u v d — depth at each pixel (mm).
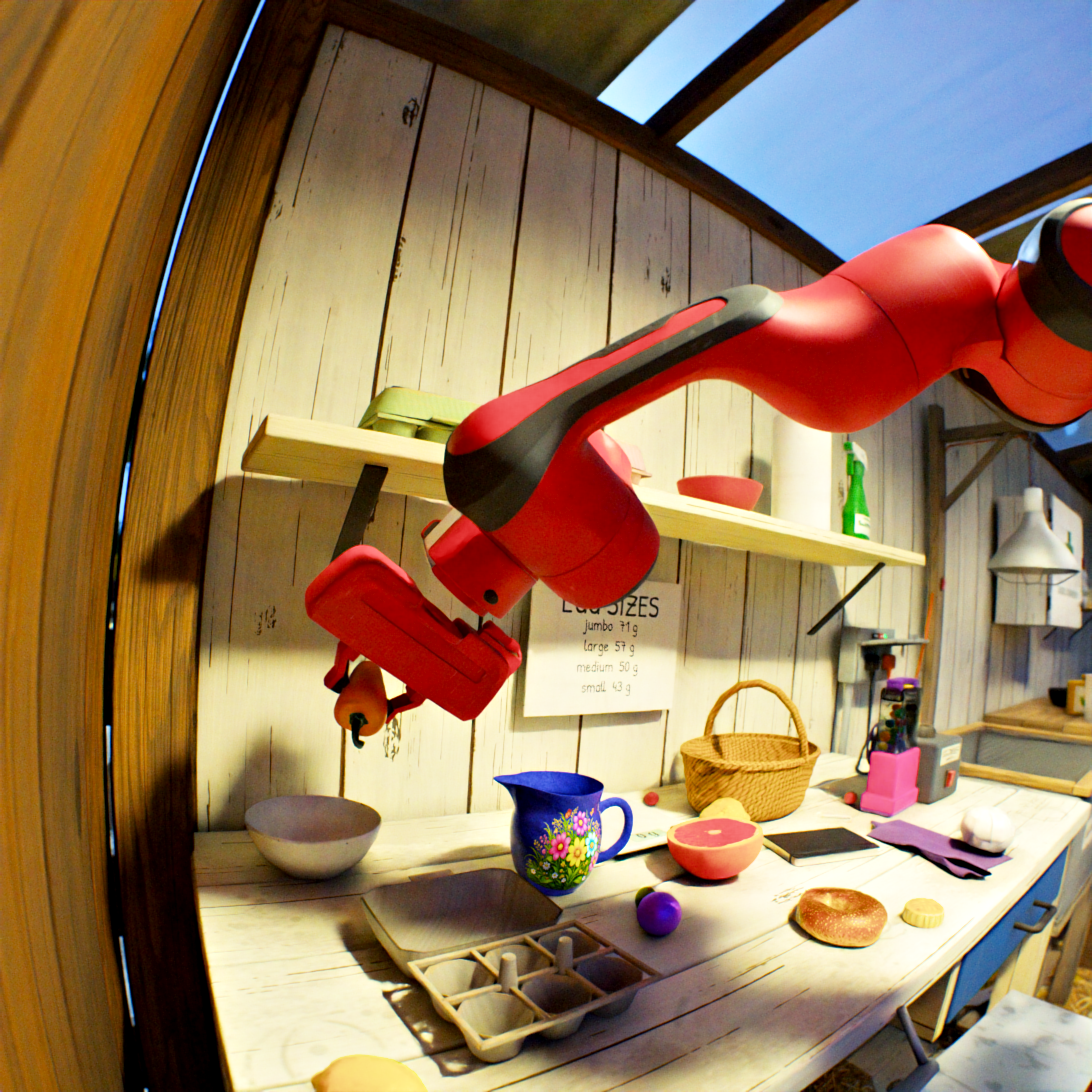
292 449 566
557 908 514
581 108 979
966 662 1921
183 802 594
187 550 605
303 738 757
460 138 869
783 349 367
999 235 1362
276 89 626
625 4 850
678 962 487
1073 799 1002
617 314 1042
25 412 203
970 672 1948
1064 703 2140
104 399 394
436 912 533
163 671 589
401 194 820
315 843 550
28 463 220
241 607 717
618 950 447
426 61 830
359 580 481
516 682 933
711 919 570
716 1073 337
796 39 820
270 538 737
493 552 506
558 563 432
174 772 591
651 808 935
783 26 814
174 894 581
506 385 922
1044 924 638
